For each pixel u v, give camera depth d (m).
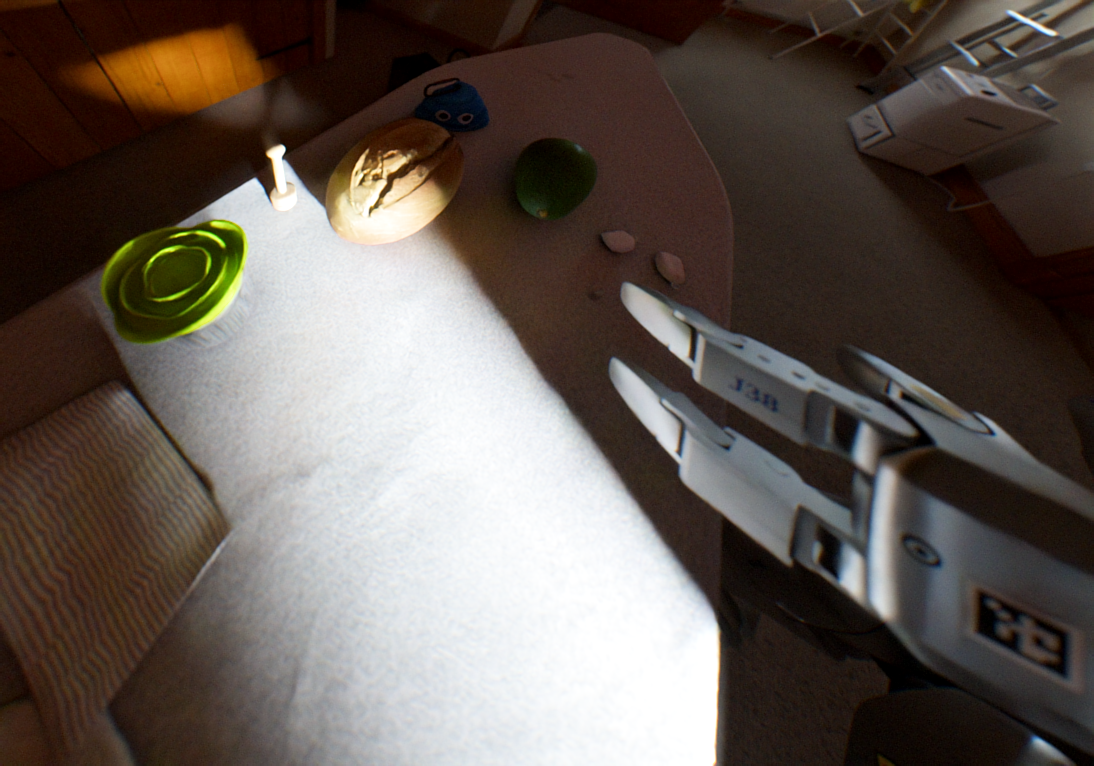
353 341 0.234
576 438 0.206
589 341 0.248
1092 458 0.185
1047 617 0.108
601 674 0.147
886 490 0.128
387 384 0.217
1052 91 1.426
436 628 0.152
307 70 1.718
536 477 0.192
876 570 0.126
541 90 0.505
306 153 0.363
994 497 0.117
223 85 1.414
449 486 0.186
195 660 0.141
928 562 0.119
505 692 0.142
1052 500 0.115
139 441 0.185
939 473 0.123
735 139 1.621
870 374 0.197
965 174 1.480
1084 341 1.009
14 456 0.170
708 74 2.120
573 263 0.295
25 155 1.014
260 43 1.428
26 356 0.211
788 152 1.583
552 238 0.312
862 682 0.538
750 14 2.945
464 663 0.146
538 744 0.134
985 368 0.924
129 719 0.130
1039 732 0.213
